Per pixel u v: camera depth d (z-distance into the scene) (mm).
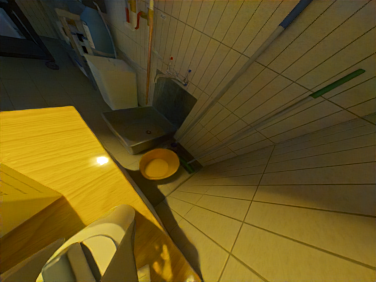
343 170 198
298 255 131
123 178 196
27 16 1499
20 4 1404
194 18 483
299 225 159
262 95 459
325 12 276
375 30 247
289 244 146
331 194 173
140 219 168
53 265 50
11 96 965
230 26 414
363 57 272
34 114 214
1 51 1053
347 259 109
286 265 129
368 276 95
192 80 664
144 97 1241
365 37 258
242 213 243
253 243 173
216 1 405
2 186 105
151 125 1291
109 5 829
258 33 374
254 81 453
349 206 146
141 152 1059
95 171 188
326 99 348
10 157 161
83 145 209
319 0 273
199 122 819
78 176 175
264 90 445
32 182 144
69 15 805
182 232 306
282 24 291
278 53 366
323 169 226
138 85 1188
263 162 417
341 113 341
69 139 207
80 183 170
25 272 59
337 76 312
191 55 584
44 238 127
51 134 202
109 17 908
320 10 279
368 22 248
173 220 406
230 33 425
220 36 452
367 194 147
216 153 873
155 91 1008
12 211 102
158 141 1057
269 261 142
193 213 368
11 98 954
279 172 302
